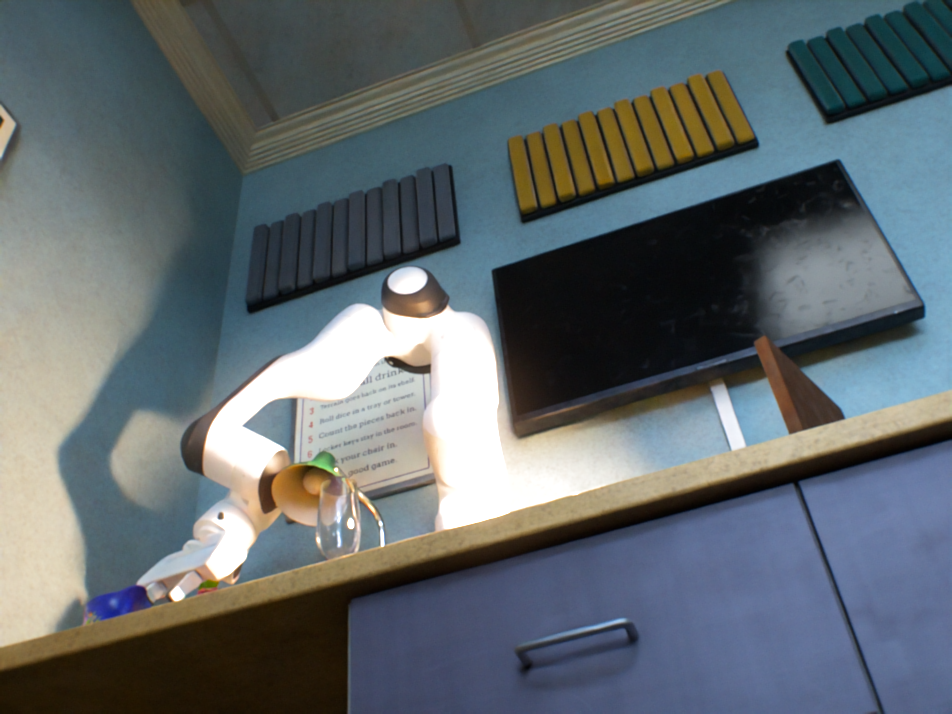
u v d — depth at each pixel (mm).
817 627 898
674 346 1772
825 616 902
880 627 878
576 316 1904
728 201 1969
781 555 956
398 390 2016
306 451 1992
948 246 1797
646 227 2000
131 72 2309
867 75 2123
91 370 1793
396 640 1040
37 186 1793
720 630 928
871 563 920
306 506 1551
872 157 2013
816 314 1710
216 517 1526
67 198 1881
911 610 878
